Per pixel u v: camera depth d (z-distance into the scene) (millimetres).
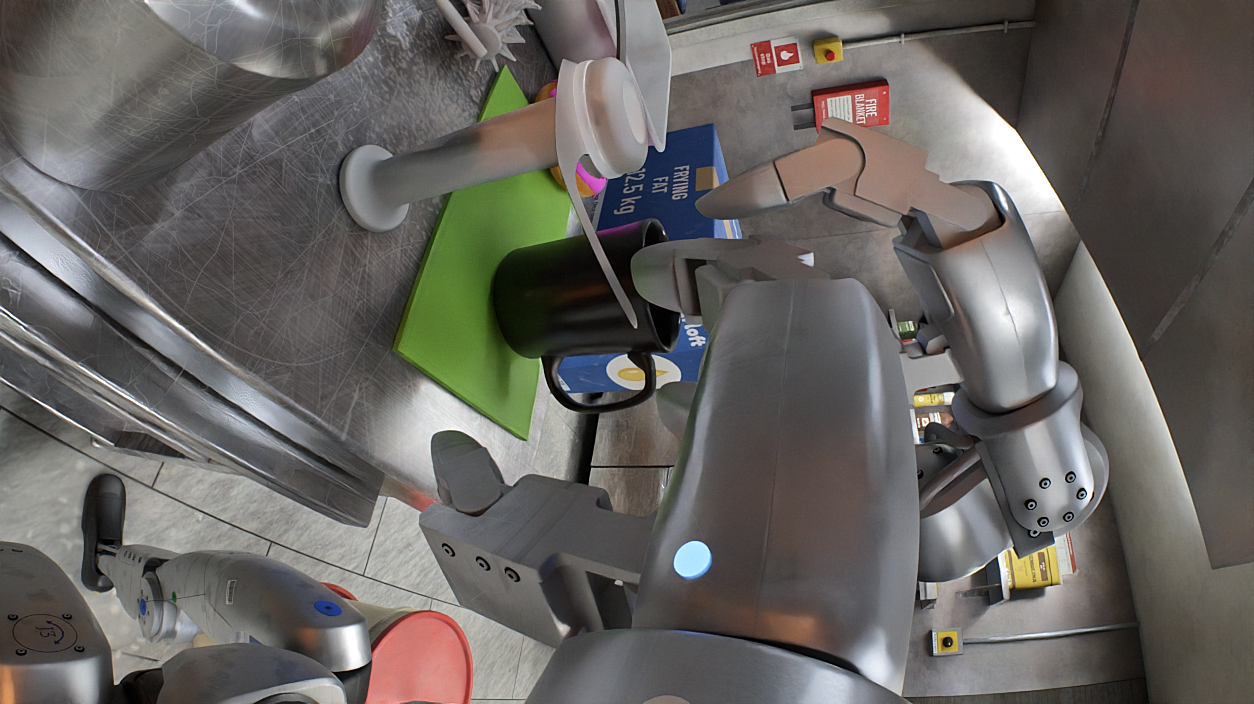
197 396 191
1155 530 1473
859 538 56
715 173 619
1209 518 768
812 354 77
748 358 82
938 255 144
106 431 579
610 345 313
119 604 643
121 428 602
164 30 69
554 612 90
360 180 224
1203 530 784
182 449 437
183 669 235
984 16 1393
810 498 61
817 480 62
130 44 72
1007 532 170
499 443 329
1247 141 595
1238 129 612
